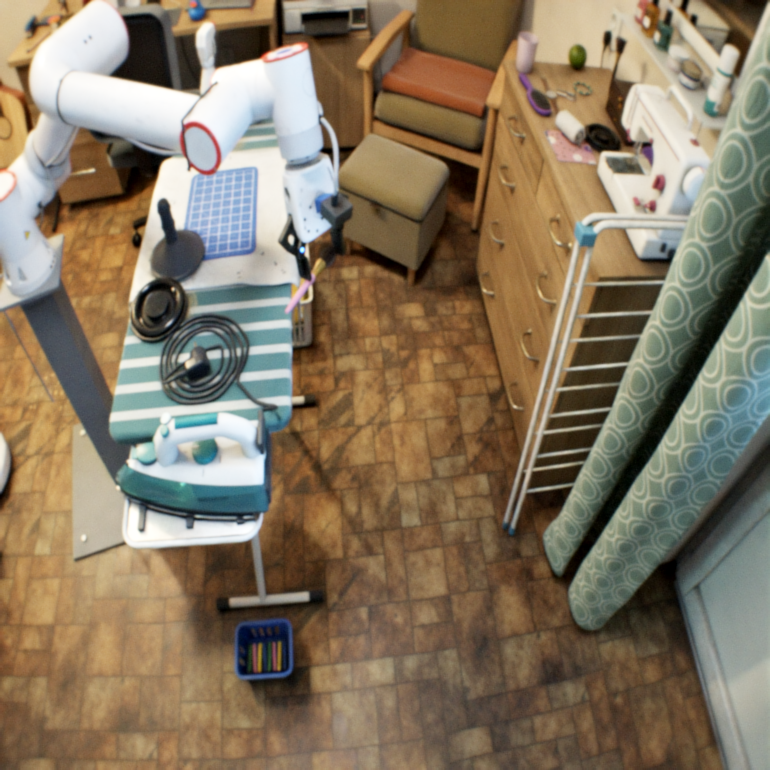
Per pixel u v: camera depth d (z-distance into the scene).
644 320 1.370
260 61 0.825
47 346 1.359
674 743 1.475
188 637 1.613
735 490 1.448
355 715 1.526
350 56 2.495
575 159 1.466
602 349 1.431
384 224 2.215
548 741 1.493
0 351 2.150
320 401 2.078
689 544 1.694
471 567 1.769
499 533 1.832
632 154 1.390
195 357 0.954
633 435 1.209
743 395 0.871
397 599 1.709
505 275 1.970
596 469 1.330
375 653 1.621
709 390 0.922
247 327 1.041
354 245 2.519
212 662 1.580
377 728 1.509
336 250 1.023
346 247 2.456
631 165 1.362
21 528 1.748
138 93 0.791
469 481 1.929
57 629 1.584
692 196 1.096
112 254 2.464
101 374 1.611
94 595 1.654
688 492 1.109
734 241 0.843
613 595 1.479
